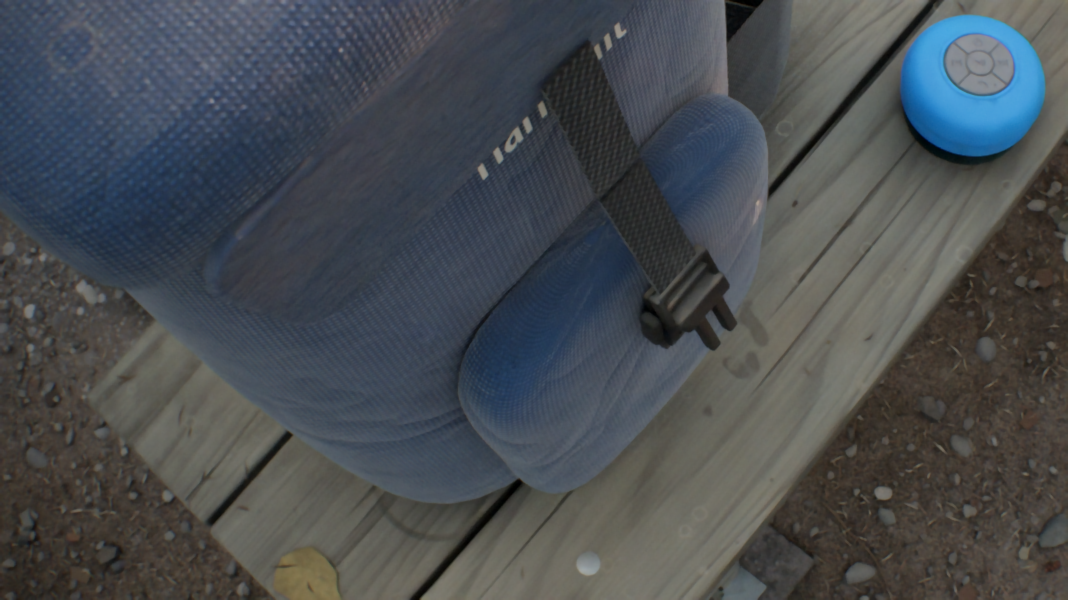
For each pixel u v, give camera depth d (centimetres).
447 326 42.7
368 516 65.7
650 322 45.5
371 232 31.6
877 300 69.5
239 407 68.3
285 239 28.3
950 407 113.0
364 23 26.3
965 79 68.3
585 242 44.3
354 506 65.9
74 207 24.1
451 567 64.5
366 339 39.8
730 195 47.8
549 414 46.1
